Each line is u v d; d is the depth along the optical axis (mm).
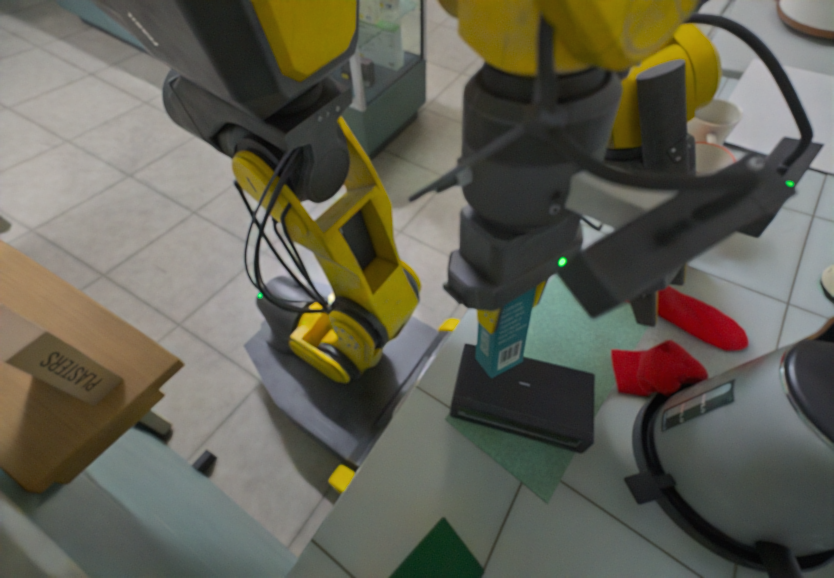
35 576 279
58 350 357
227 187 1991
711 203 182
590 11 165
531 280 329
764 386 377
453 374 586
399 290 844
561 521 489
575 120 223
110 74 2485
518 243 292
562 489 506
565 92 223
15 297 476
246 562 682
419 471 516
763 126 869
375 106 1884
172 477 884
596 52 187
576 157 196
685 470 459
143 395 418
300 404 1228
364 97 1794
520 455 523
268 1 401
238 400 1413
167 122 2259
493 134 238
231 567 593
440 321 1576
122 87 2420
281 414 1384
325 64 505
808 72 964
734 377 418
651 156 409
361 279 741
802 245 713
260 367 1294
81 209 1904
